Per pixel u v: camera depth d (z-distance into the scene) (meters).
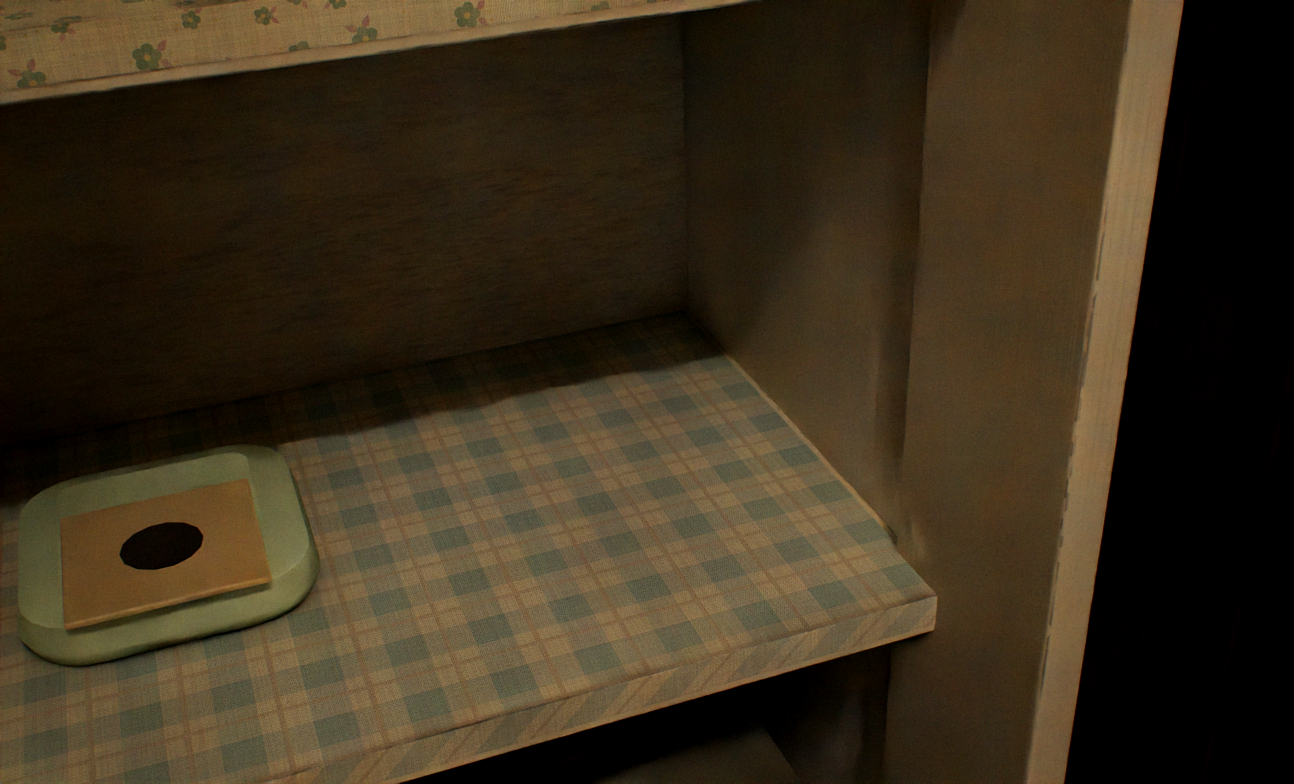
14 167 0.678
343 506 0.677
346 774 0.534
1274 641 0.545
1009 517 0.533
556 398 0.759
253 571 0.580
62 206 0.694
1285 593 0.533
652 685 0.569
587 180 0.787
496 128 0.754
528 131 0.761
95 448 0.731
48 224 0.695
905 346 0.598
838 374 0.667
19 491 0.699
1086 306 0.460
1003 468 0.530
